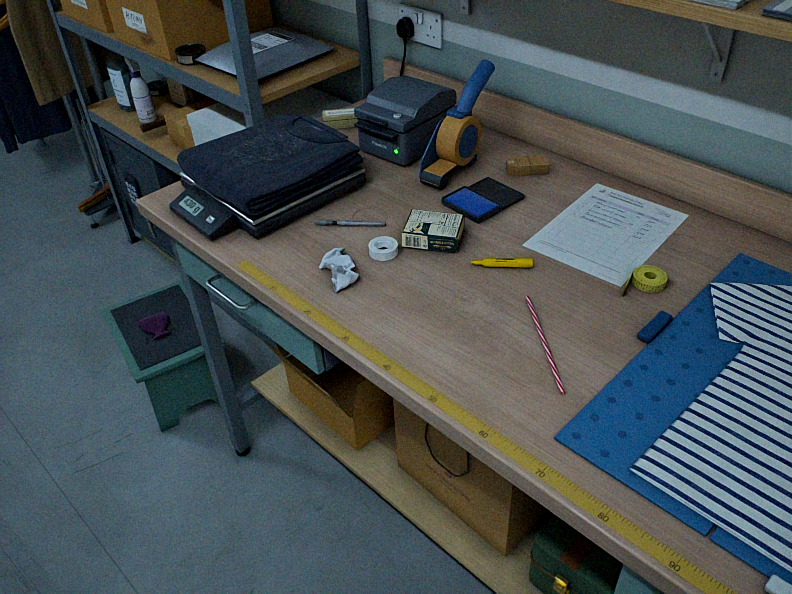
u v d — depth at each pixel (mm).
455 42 1726
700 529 872
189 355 2079
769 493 902
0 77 3150
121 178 2779
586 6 1428
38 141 3730
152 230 2667
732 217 1397
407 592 1763
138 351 2096
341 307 1241
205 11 2002
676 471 934
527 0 1521
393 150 1603
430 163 1556
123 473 2081
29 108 3295
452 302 1239
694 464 942
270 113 2062
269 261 1356
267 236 1422
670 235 1371
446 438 1535
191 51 1957
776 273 1259
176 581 1809
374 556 1844
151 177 2536
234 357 2449
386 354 1145
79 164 3603
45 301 2734
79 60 2748
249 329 2510
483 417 1034
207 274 1535
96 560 1863
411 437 1664
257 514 1956
